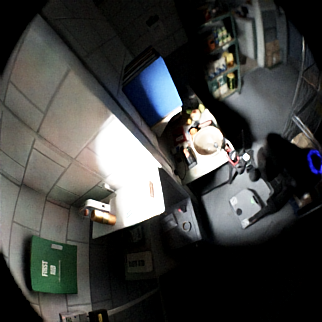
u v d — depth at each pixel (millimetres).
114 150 579
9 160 384
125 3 1012
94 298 662
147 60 640
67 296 496
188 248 1465
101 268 869
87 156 558
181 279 1326
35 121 342
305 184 176
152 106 747
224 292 1014
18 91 232
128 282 1034
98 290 732
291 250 777
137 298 1004
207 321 923
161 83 652
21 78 212
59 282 448
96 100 387
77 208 925
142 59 701
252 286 880
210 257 1282
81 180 677
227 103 2056
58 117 377
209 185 1671
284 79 1510
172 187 1015
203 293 1123
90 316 521
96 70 444
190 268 1339
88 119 428
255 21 1301
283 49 1352
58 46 245
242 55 2355
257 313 676
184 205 1233
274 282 747
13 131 310
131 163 677
